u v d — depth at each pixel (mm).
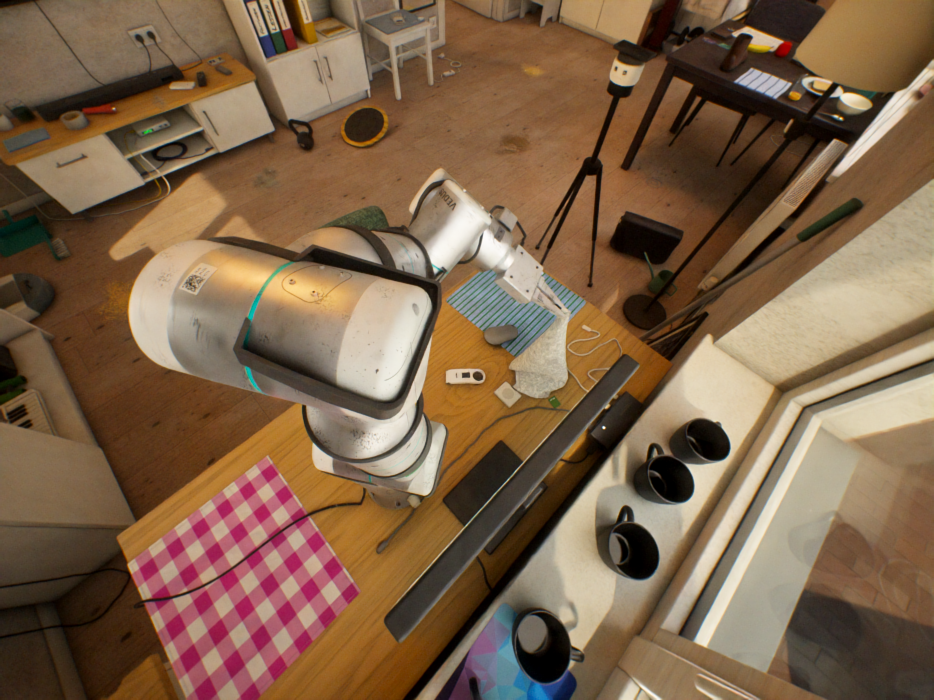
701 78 2122
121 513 1386
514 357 1106
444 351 1109
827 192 1385
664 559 729
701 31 3645
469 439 976
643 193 2655
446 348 1114
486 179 2677
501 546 852
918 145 761
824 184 1678
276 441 957
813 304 750
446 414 1009
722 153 2773
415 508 883
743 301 1101
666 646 583
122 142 2303
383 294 218
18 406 1584
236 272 219
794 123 1148
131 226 2324
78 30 2055
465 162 2771
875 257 635
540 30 4002
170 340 217
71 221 2329
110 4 2076
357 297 214
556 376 998
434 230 554
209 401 1760
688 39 3653
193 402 1755
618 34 3750
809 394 822
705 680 383
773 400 911
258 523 859
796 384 884
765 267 1252
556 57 3691
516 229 2424
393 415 220
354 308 209
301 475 916
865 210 720
